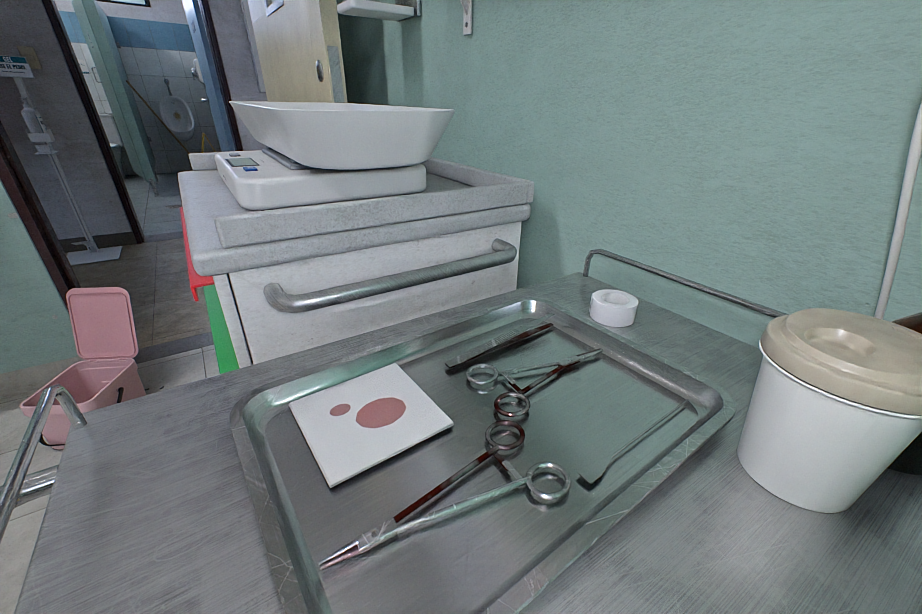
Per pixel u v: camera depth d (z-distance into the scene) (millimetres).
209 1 2887
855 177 367
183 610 209
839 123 368
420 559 231
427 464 290
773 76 399
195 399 350
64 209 2893
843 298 394
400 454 298
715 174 462
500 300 530
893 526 257
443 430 320
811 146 387
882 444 228
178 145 5926
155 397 352
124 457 294
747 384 380
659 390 368
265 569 226
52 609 209
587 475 277
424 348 417
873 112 349
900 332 245
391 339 440
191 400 349
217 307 750
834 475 246
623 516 242
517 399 354
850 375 219
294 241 478
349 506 260
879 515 263
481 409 342
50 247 1512
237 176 557
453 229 594
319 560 230
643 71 503
